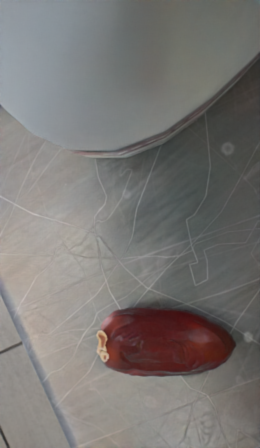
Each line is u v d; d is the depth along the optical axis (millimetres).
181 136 348
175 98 227
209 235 349
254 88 347
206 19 205
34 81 219
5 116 351
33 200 352
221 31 214
